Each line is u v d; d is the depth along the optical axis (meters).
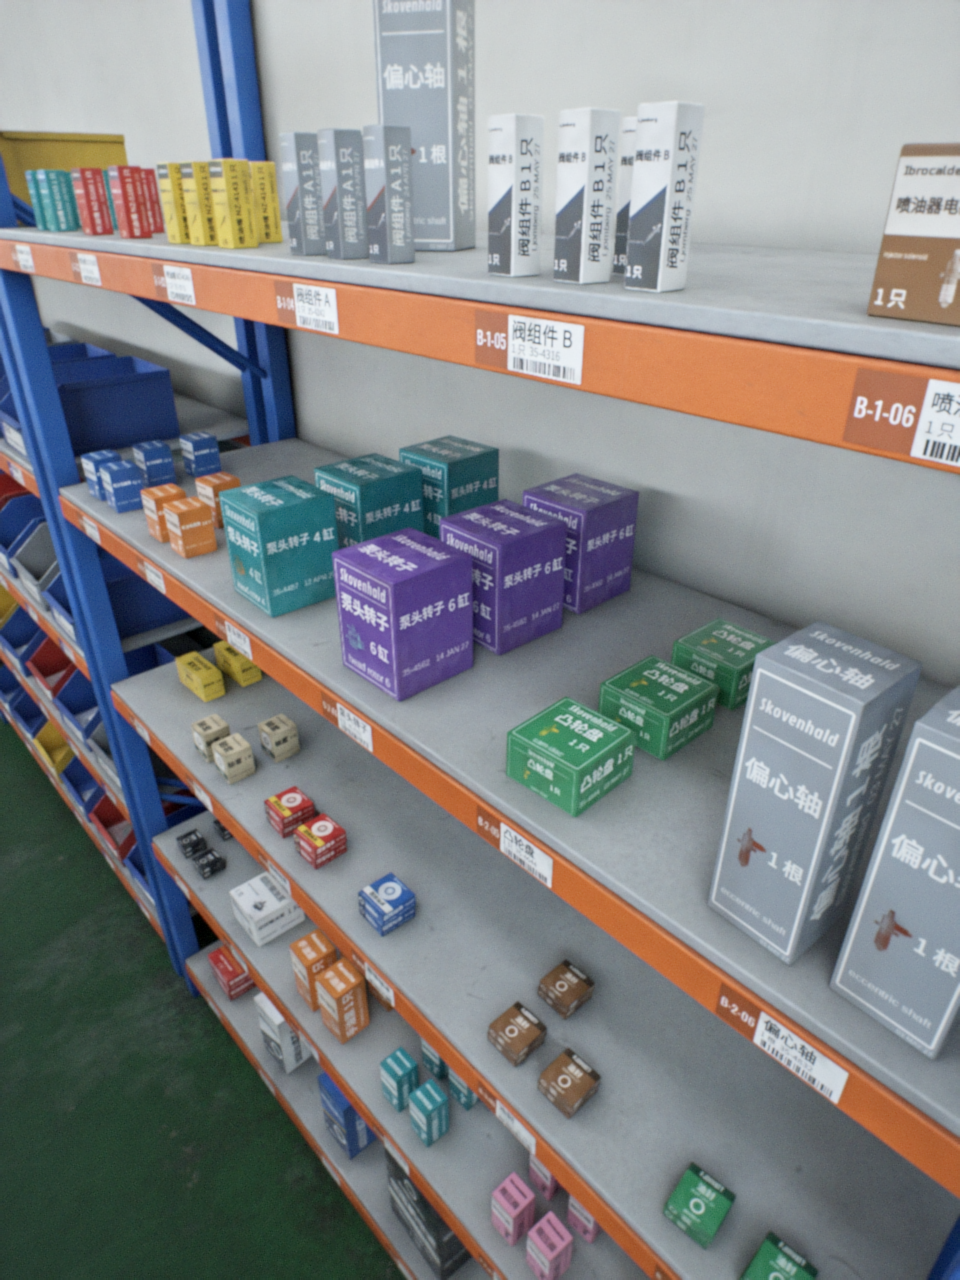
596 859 0.584
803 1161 0.758
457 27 0.612
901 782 0.408
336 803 1.202
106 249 0.847
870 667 0.436
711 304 0.376
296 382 1.519
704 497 0.941
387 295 0.529
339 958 1.411
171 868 1.614
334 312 0.577
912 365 0.314
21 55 1.959
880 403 0.324
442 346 0.506
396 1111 1.176
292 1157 1.607
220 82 1.317
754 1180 0.743
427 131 0.641
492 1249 1.020
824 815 0.446
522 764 0.645
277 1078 1.608
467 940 0.984
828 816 0.444
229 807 1.193
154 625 1.669
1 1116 1.670
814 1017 0.472
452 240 0.675
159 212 0.963
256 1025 1.711
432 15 0.602
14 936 2.079
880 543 0.806
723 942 0.520
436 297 0.498
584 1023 0.886
